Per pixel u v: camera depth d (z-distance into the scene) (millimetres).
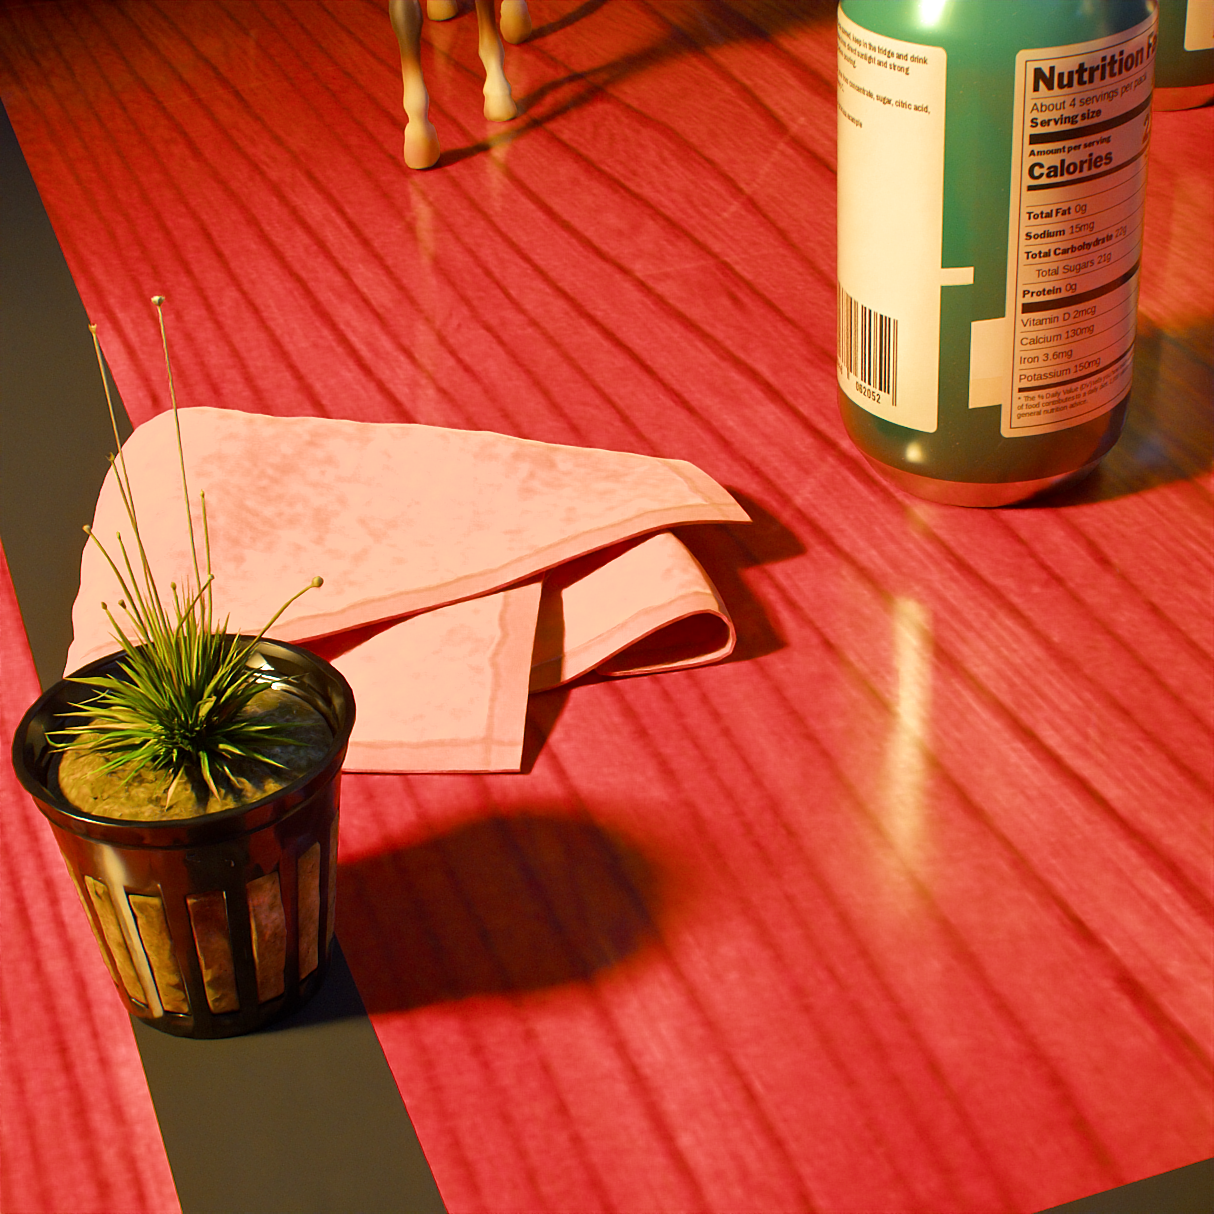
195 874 373
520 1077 386
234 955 386
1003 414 515
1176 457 551
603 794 451
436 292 652
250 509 510
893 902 419
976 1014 394
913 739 461
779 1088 381
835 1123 374
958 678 478
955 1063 384
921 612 500
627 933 416
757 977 404
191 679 380
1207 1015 391
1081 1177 361
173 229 699
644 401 589
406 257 673
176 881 374
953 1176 363
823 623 498
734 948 411
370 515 516
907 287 508
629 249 670
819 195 696
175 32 857
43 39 858
